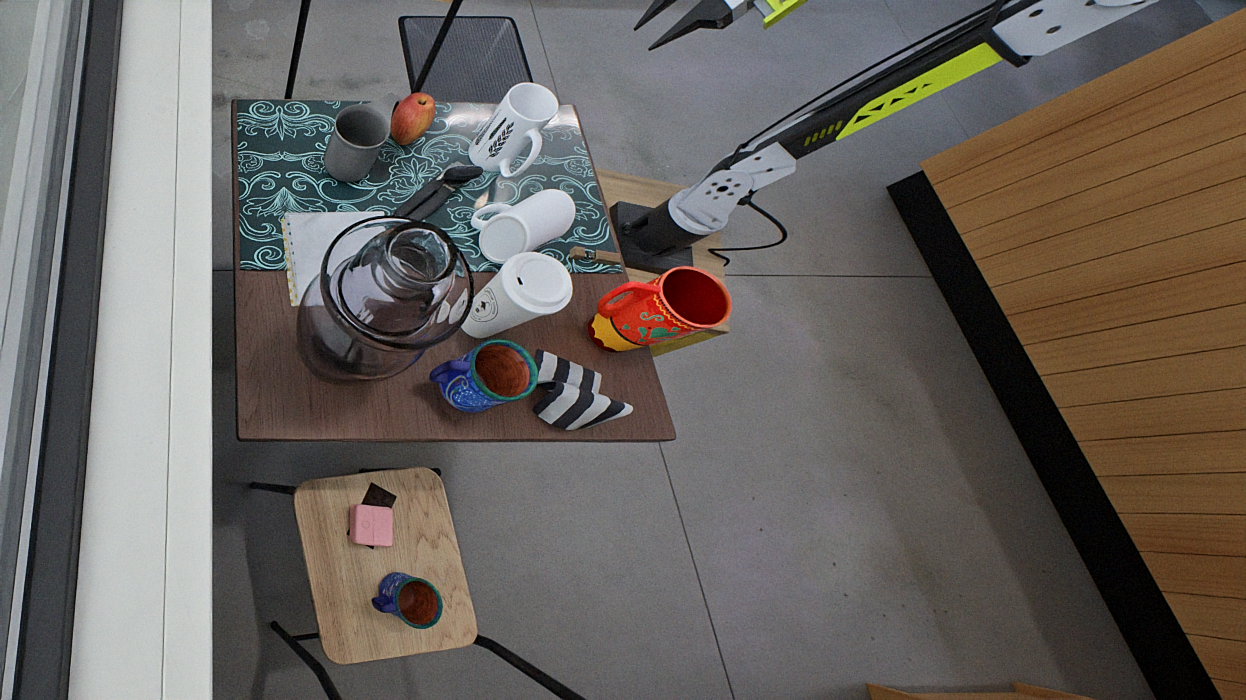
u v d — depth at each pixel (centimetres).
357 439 54.5
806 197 158.1
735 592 119.7
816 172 161.4
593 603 118.3
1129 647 117.5
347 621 74.5
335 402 55.6
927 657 116.1
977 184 139.1
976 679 114.8
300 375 56.6
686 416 133.7
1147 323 113.9
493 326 54.0
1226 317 105.1
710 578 120.6
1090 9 35.5
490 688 112.1
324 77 170.0
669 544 123.0
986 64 39.9
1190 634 109.0
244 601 116.8
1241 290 103.6
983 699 104.4
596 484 127.4
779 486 128.2
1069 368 124.2
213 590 117.4
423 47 174.3
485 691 111.9
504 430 55.0
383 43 175.8
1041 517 127.1
